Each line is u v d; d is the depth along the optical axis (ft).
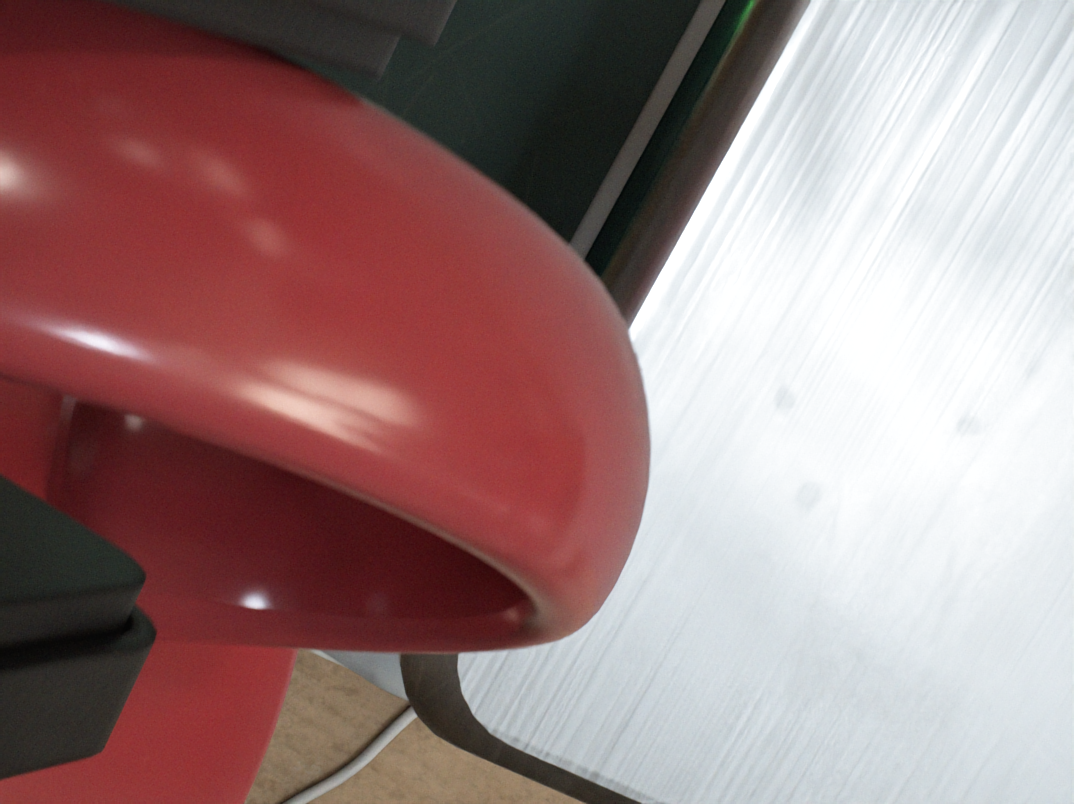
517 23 0.996
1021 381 0.953
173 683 0.482
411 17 0.308
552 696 0.970
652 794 0.988
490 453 0.327
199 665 0.488
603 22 0.987
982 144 0.923
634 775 0.984
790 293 0.932
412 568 0.443
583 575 0.371
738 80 0.908
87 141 0.276
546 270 0.339
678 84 0.982
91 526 0.446
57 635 0.316
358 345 0.302
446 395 0.316
